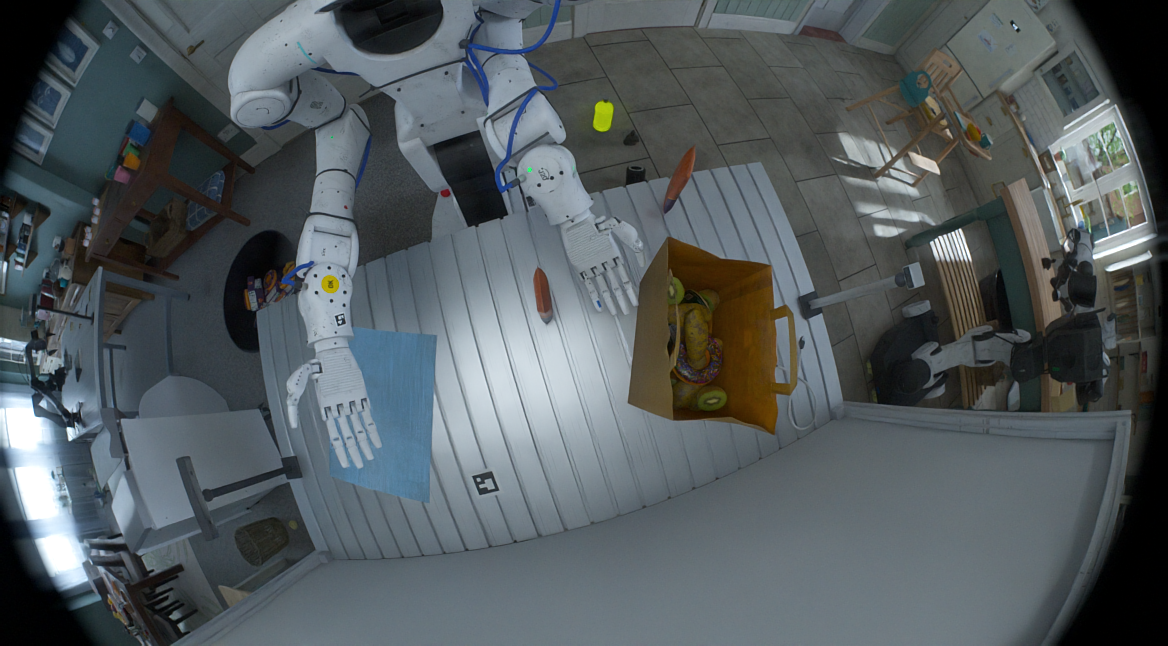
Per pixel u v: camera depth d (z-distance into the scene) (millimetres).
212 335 1355
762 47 1758
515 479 661
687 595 343
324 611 370
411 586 488
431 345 696
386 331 697
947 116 934
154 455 511
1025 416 191
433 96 431
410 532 631
